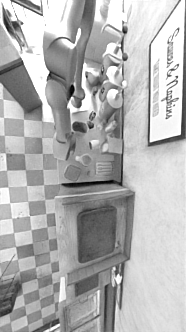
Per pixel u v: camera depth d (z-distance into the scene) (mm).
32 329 1528
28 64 1198
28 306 1472
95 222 513
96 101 687
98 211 512
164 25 315
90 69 582
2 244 1276
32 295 1482
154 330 393
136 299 518
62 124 261
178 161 310
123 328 660
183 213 295
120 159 687
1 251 1278
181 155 300
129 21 523
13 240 1323
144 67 434
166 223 352
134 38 490
